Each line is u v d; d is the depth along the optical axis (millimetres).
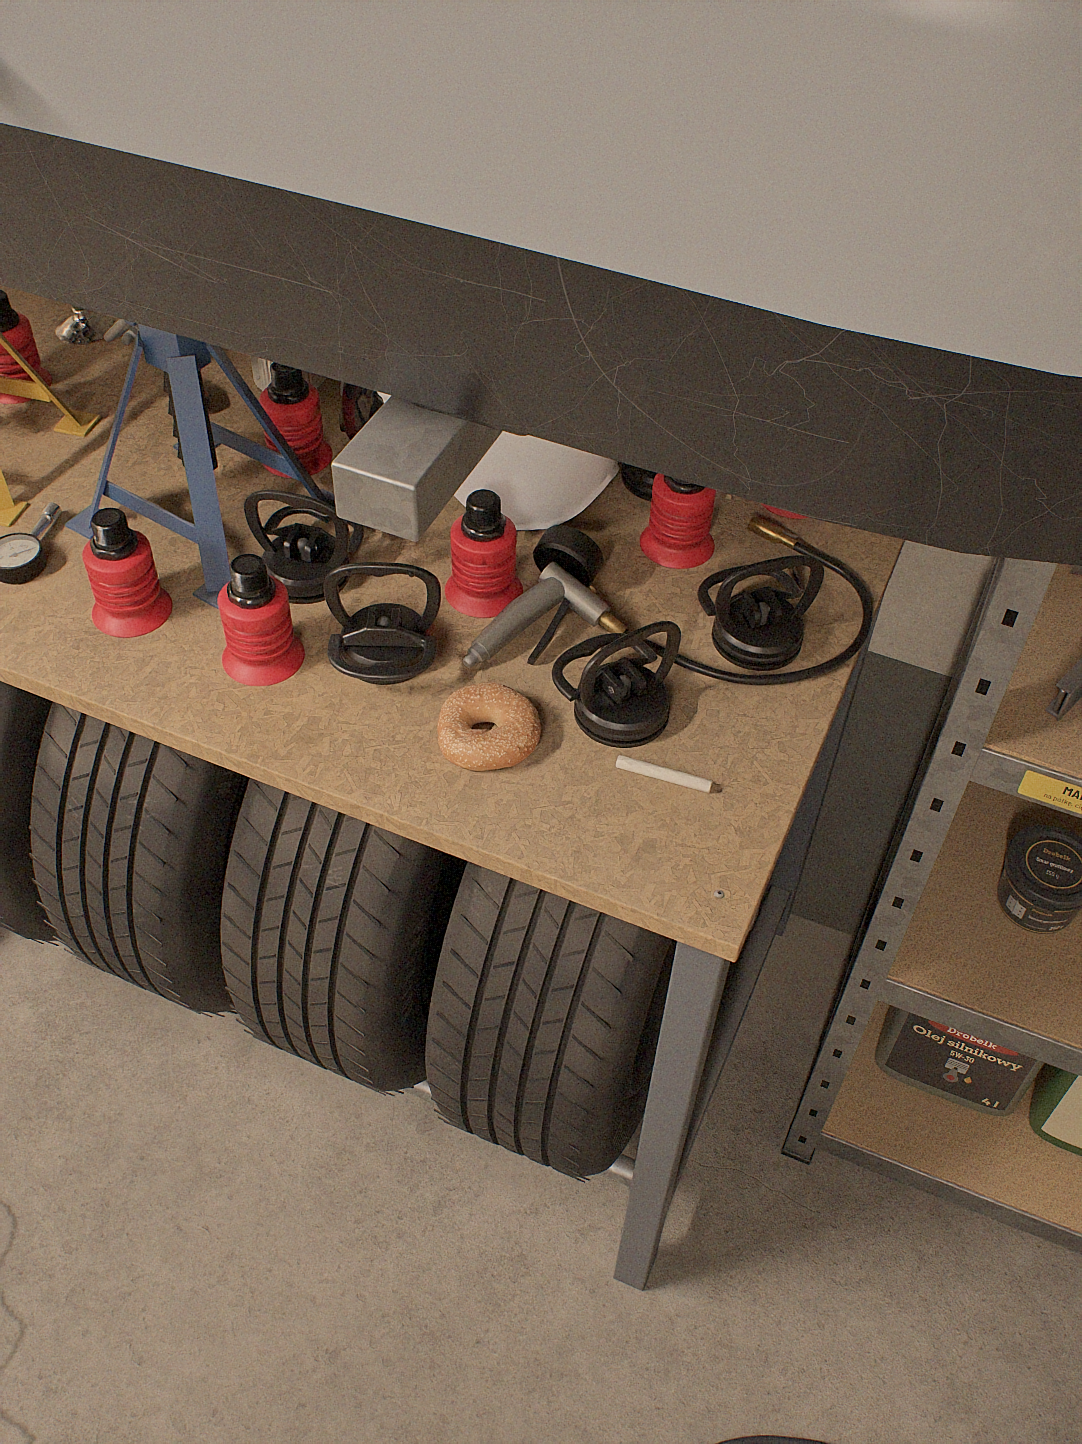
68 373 1484
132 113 432
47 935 1638
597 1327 1605
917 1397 1559
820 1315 1620
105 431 1417
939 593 1487
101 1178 1708
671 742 1155
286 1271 1639
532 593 1220
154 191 481
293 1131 1758
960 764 1146
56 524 1318
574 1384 1562
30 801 1498
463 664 1208
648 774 1124
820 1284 1644
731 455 488
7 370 1422
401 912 1306
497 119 386
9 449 1394
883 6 333
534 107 380
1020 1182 1642
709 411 469
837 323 381
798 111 353
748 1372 1575
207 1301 1612
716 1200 1712
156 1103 1777
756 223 374
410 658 1180
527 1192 1713
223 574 1251
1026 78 332
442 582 1277
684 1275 1648
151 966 1460
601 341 457
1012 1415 1547
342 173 415
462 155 397
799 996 1909
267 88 409
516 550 1309
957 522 477
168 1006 1872
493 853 1074
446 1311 1613
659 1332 1603
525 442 1221
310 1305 1613
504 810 1103
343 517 584
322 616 1244
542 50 370
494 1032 1287
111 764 1365
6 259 572
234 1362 1566
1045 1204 1624
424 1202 1701
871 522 494
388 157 406
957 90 338
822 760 1680
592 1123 1310
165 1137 1747
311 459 1378
